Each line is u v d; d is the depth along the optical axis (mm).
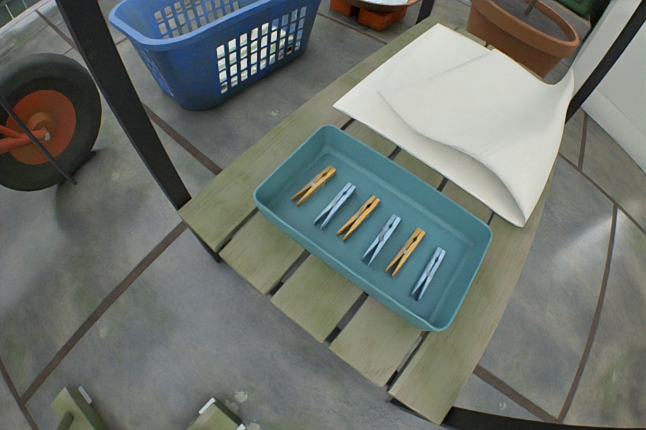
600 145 866
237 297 565
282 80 854
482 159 382
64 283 536
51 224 597
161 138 733
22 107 451
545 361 519
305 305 338
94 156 697
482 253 333
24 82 417
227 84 751
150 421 434
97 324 507
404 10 1070
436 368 309
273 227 380
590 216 707
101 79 194
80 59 911
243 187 404
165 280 567
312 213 389
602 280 613
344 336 323
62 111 553
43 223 595
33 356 447
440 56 578
